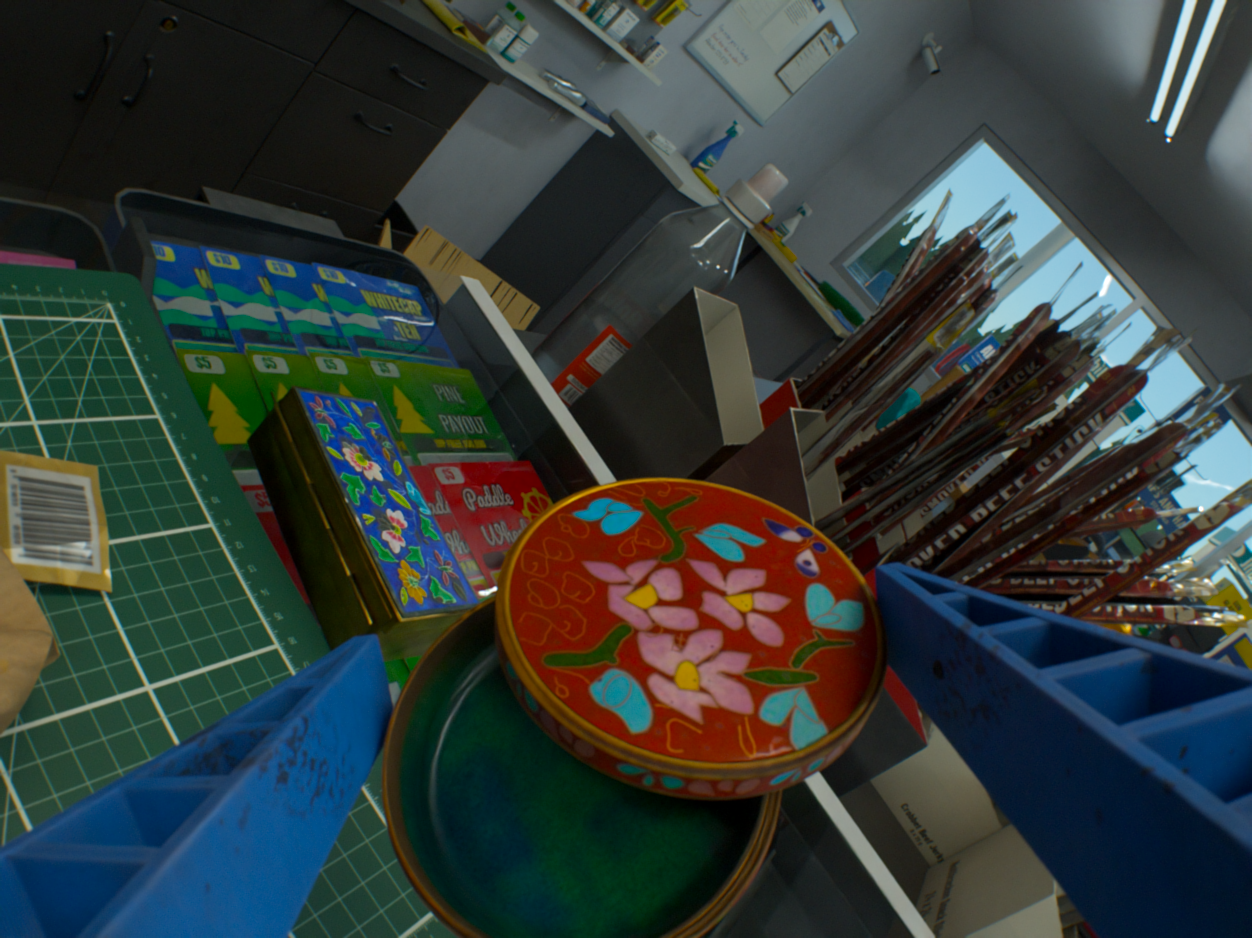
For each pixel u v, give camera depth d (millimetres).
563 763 121
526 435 537
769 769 96
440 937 219
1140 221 3465
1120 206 3508
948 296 659
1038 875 453
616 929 107
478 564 423
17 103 1112
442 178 2586
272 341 416
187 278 390
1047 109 3649
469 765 123
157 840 74
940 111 3917
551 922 109
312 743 92
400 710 115
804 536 132
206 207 428
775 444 505
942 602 100
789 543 129
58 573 196
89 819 68
